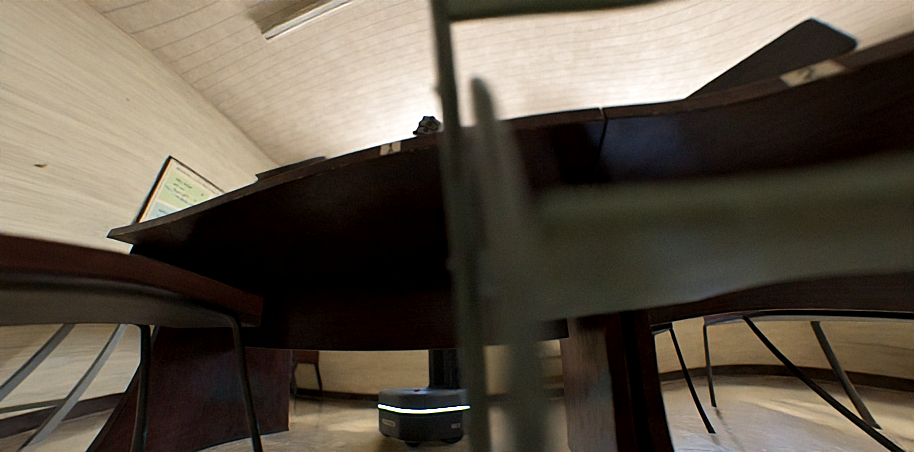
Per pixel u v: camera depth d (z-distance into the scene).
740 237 0.138
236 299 0.535
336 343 1.014
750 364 2.356
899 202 0.108
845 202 0.108
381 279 1.066
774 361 2.332
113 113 1.941
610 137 0.502
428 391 1.298
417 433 1.139
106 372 1.746
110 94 1.950
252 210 0.696
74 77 1.839
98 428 1.313
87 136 1.816
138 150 2.034
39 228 1.614
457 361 1.485
